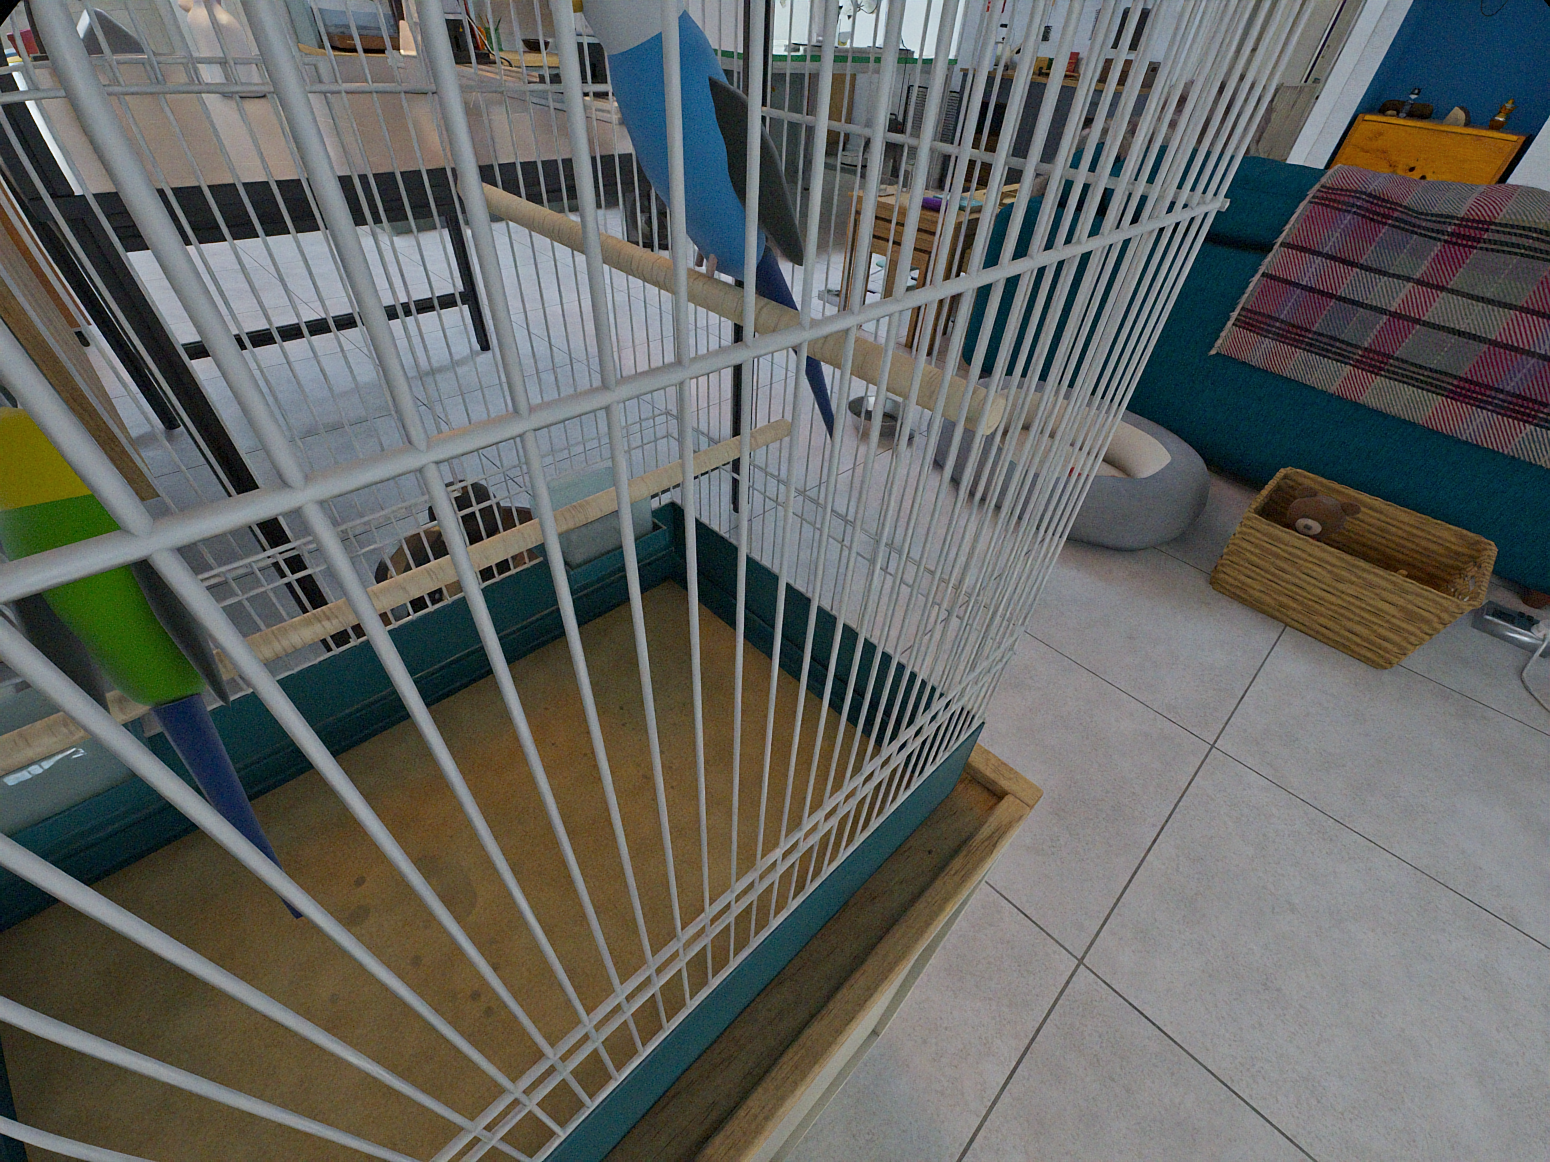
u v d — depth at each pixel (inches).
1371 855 46.09
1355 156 157.26
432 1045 12.73
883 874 16.41
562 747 17.93
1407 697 57.69
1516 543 65.69
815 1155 32.09
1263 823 47.41
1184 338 77.57
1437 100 155.77
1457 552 62.17
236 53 45.54
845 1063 32.05
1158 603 65.10
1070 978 38.84
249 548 62.53
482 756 17.55
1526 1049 37.60
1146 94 172.03
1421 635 56.24
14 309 36.55
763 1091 12.45
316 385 87.64
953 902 15.40
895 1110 33.60
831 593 63.09
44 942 13.64
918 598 63.36
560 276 126.73
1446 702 57.54
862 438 86.14
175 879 14.72
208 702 49.34
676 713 19.04
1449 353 62.52
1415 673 60.00
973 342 97.63
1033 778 49.06
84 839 14.48
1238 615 64.52
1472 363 61.82
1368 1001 39.00
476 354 98.05
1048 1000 37.87
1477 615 65.93
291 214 32.02
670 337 107.41
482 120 47.29
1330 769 51.37
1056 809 47.22
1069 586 66.19
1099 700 55.18
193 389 32.48
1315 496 64.46
